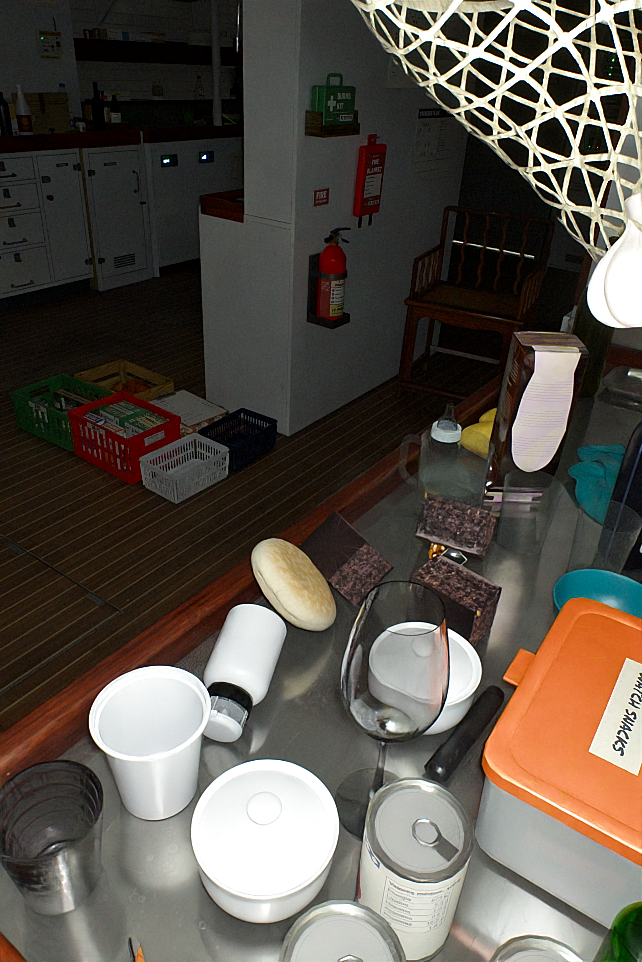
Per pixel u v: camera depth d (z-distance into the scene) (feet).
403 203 10.536
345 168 9.061
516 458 3.120
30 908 1.706
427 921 1.550
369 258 10.282
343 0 7.954
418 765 2.110
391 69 9.121
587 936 1.719
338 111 8.202
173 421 8.977
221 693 2.100
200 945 1.656
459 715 2.133
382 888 1.533
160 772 1.782
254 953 1.648
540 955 1.356
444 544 2.854
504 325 10.264
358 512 3.194
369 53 8.659
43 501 8.404
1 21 13.786
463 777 2.083
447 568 2.608
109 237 15.220
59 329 13.371
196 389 11.370
